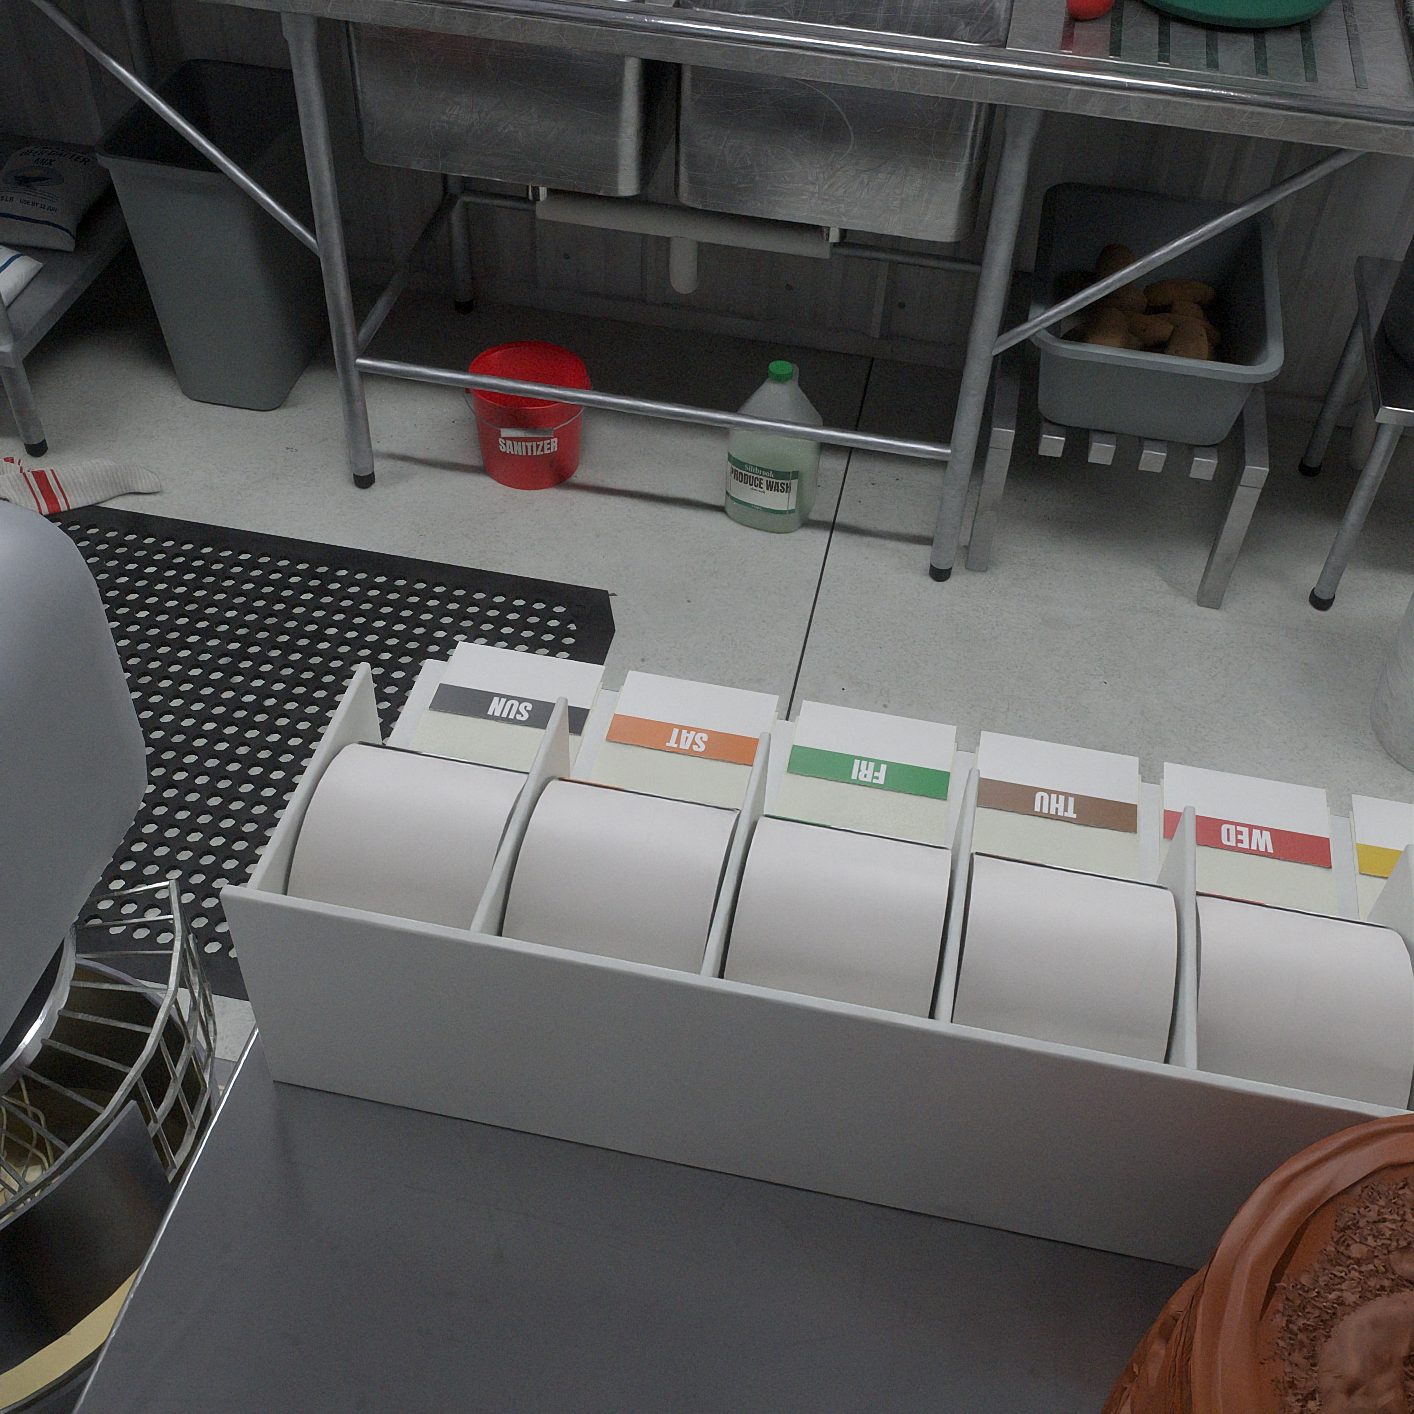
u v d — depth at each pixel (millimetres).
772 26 2217
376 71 2408
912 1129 410
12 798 754
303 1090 458
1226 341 2785
